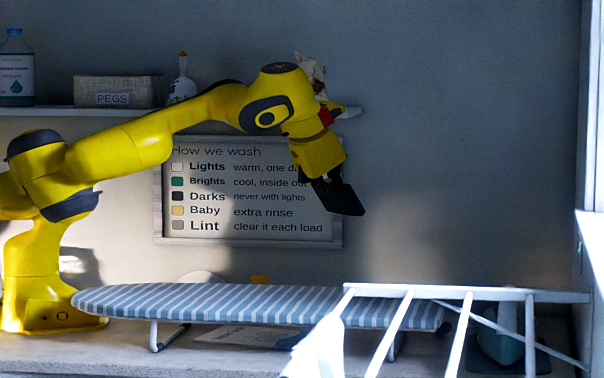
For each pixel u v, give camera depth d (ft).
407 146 8.937
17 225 9.523
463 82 8.804
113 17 9.154
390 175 8.989
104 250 9.436
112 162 7.189
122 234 9.394
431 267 9.040
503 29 8.703
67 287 8.544
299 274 9.212
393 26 8.826
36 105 9.160
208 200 9.209
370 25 8.852
